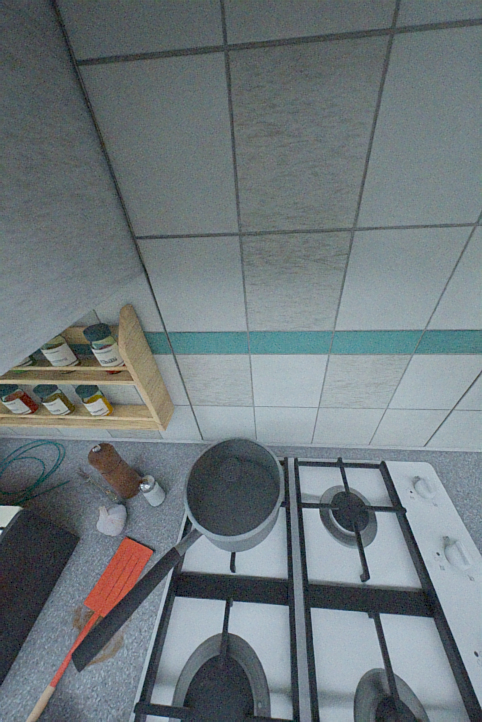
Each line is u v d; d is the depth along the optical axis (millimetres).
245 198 285
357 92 226
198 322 402
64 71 217
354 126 240
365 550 438
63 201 217
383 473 531
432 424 538
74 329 417
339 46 209
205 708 300
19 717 319
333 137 246
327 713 308
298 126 243
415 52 208
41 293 197
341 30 204
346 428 568
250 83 226
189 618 380
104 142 260
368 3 194
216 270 343
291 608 362
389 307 363
